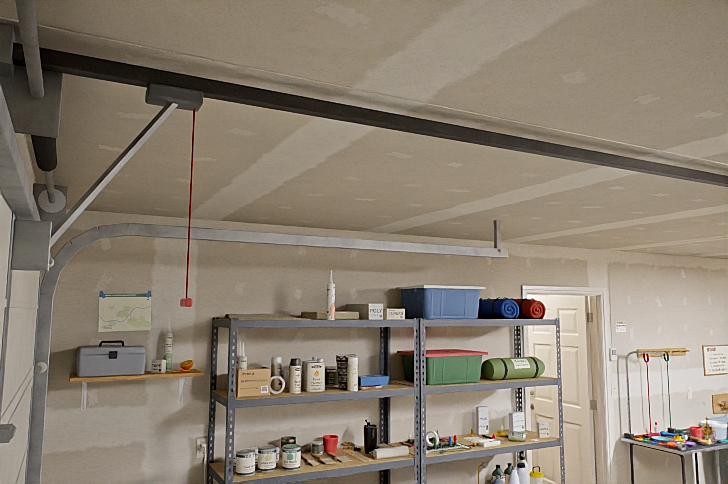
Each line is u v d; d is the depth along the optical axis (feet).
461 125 5.802
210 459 11.421
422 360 12.502
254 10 3.601
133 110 5.412
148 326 11.130
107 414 10.661
